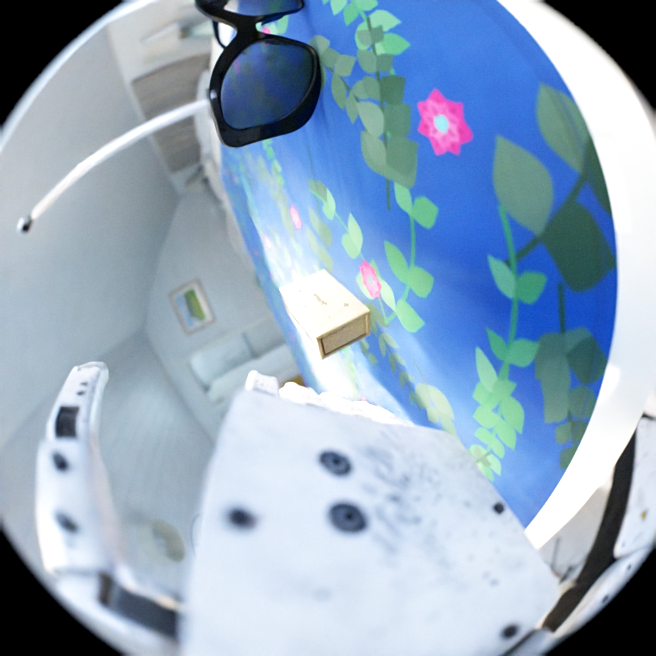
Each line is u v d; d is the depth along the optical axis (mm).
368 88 70
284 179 204
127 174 1104
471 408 118
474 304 90
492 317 84
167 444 2053
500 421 98
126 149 905
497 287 76
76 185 594
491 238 69
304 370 730
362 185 117
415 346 146
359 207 130
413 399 179
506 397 90
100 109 402
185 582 800
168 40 247
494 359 91
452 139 59
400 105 66
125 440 1377
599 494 417
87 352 1257
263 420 56
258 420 55
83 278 1029
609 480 211
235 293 3218
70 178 212
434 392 147
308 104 94
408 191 92
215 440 3447
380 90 67
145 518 1011
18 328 403
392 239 119
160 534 983
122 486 1013
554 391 64
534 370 72
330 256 198
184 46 417
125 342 2121
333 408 110
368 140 93
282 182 211
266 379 110
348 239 159
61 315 828
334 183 138
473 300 90
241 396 60
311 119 117
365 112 82
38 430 486
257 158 242
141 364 2328
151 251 2349
